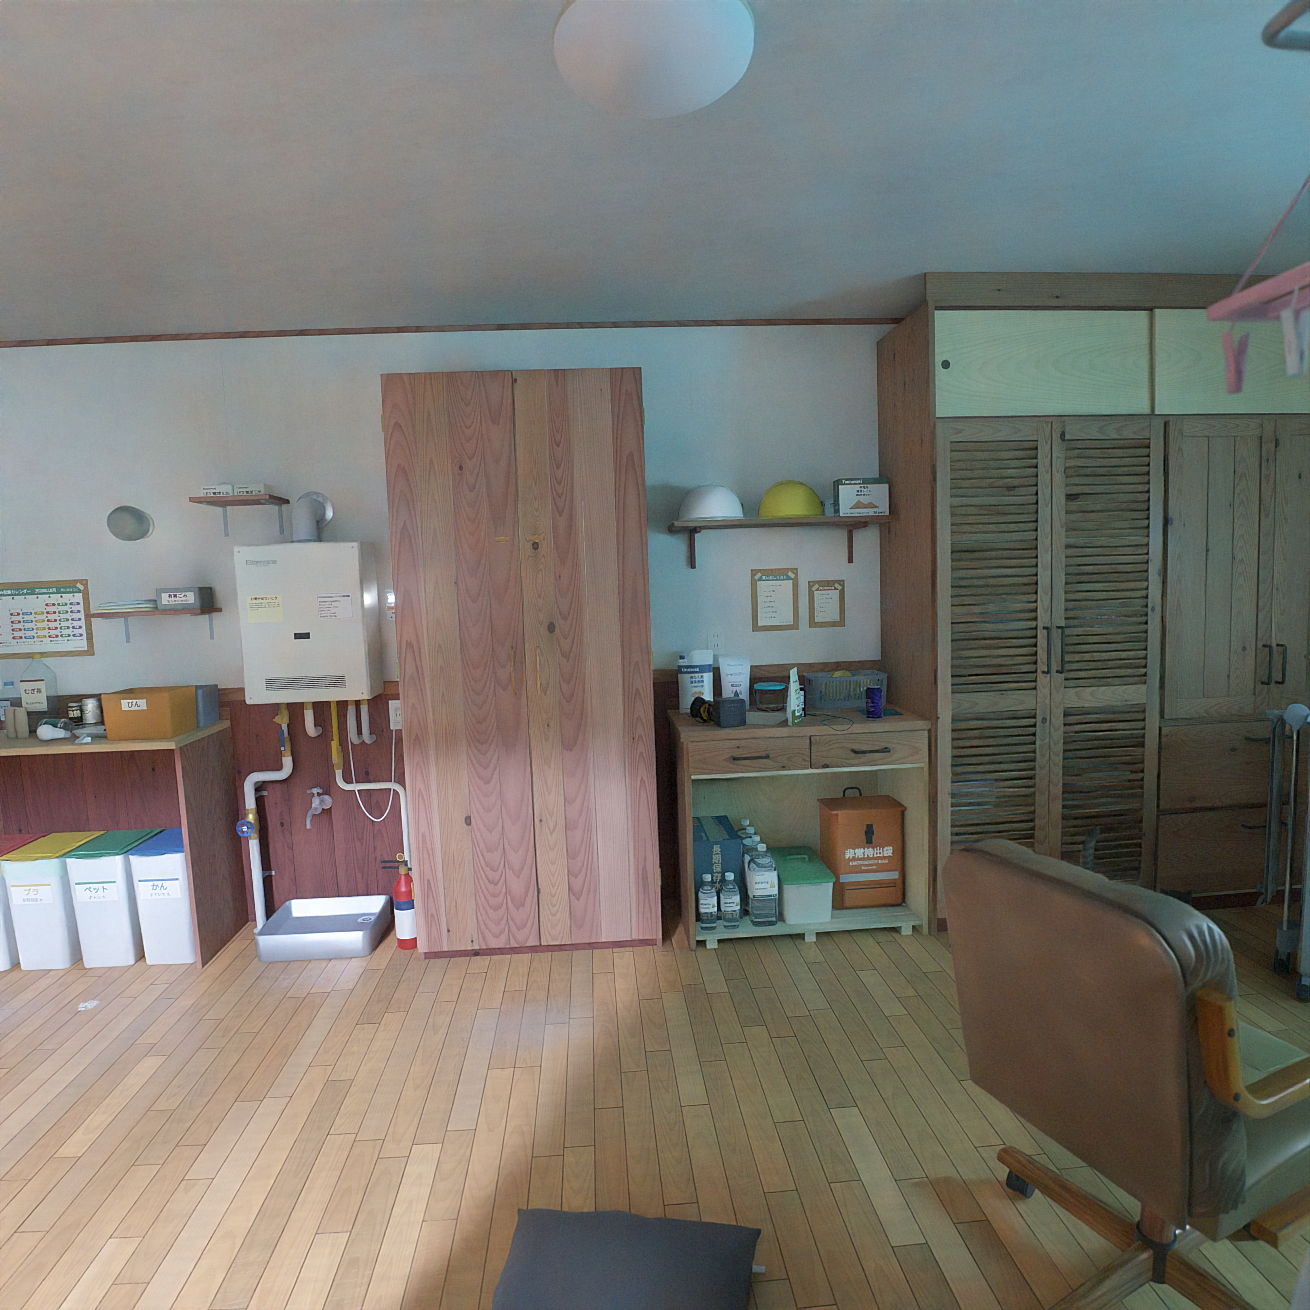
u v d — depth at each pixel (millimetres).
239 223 2237
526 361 3265
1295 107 1797
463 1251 1652
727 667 3342
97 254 2381
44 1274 1598
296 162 1929
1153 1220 1429
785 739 2923
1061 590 2914
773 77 1670
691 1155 1919
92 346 3151
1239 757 3021
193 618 3273
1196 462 2910
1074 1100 1266
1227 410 2927
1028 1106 1372
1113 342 2901
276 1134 2035
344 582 3047
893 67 1644
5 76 1528
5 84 1553
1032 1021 1316
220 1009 2669
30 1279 1585
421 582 2840
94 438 3184
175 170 1931
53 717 3251
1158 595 2939
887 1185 1793
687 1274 1411
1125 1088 1166
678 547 3373
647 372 3300
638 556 2880
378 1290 1559
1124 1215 1511
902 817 3171
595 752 2935
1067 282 2848
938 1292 1508
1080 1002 1212
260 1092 2212
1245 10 1467
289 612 3044
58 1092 2220
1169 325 2884
